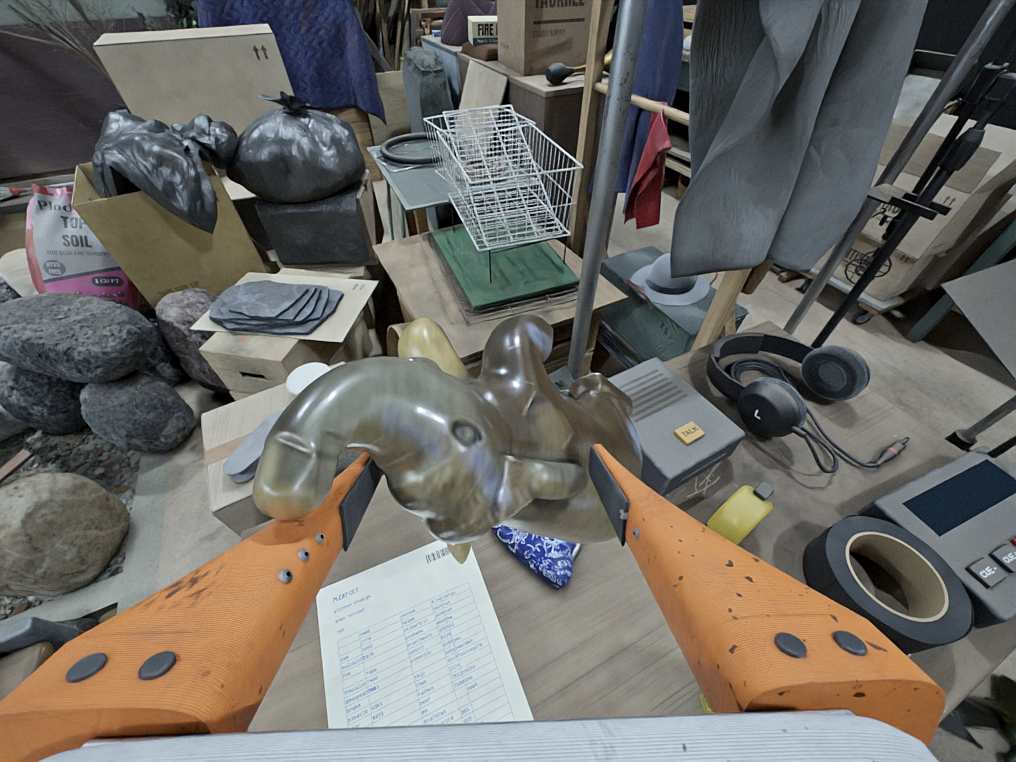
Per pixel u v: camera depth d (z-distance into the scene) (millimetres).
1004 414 752
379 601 423
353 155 1595
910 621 364
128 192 1407
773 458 535
